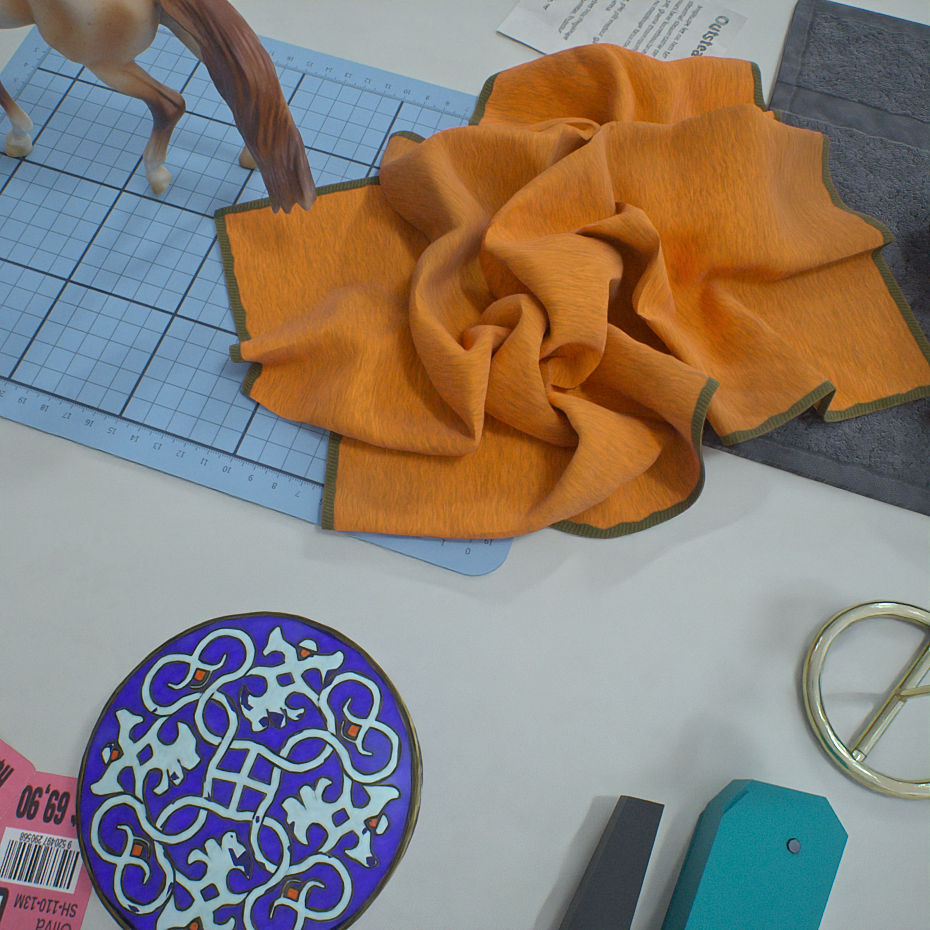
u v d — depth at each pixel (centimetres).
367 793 24.1
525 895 28.0
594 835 28.7
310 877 23.3
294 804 23.7
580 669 30.7
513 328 32.4
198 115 38.9
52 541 32.0
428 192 33.0
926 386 34.3
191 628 26.0
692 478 32.3
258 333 34.7
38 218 36.8
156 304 35.4
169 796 23.8
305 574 31.7
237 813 23.6
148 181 36.3
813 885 25.9
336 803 23.9
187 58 40.1
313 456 33.1
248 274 35.8
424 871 28.2
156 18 28.5
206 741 24.3
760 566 32.1
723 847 26.3
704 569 32.0
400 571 31.8
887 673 30.8
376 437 31.6
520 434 33.3
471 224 32.9
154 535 32.2
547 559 32.1
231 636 25.8
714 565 32.1
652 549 32.3
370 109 39.2
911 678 30.1
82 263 36.0
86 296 35.5
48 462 33.1
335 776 24.1
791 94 39.7
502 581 31.8
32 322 35.0
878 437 33.6
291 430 33.5
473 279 34.9
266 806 23.7
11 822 28.5
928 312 35.7
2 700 29.9
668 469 33.2
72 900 27.7
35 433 33.5
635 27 41.5
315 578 31.7
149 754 24.3
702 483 31.3
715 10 42.0
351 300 33.6
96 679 30.3
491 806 29.0
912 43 41.0
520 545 32.3
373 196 37.3
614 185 35.8
